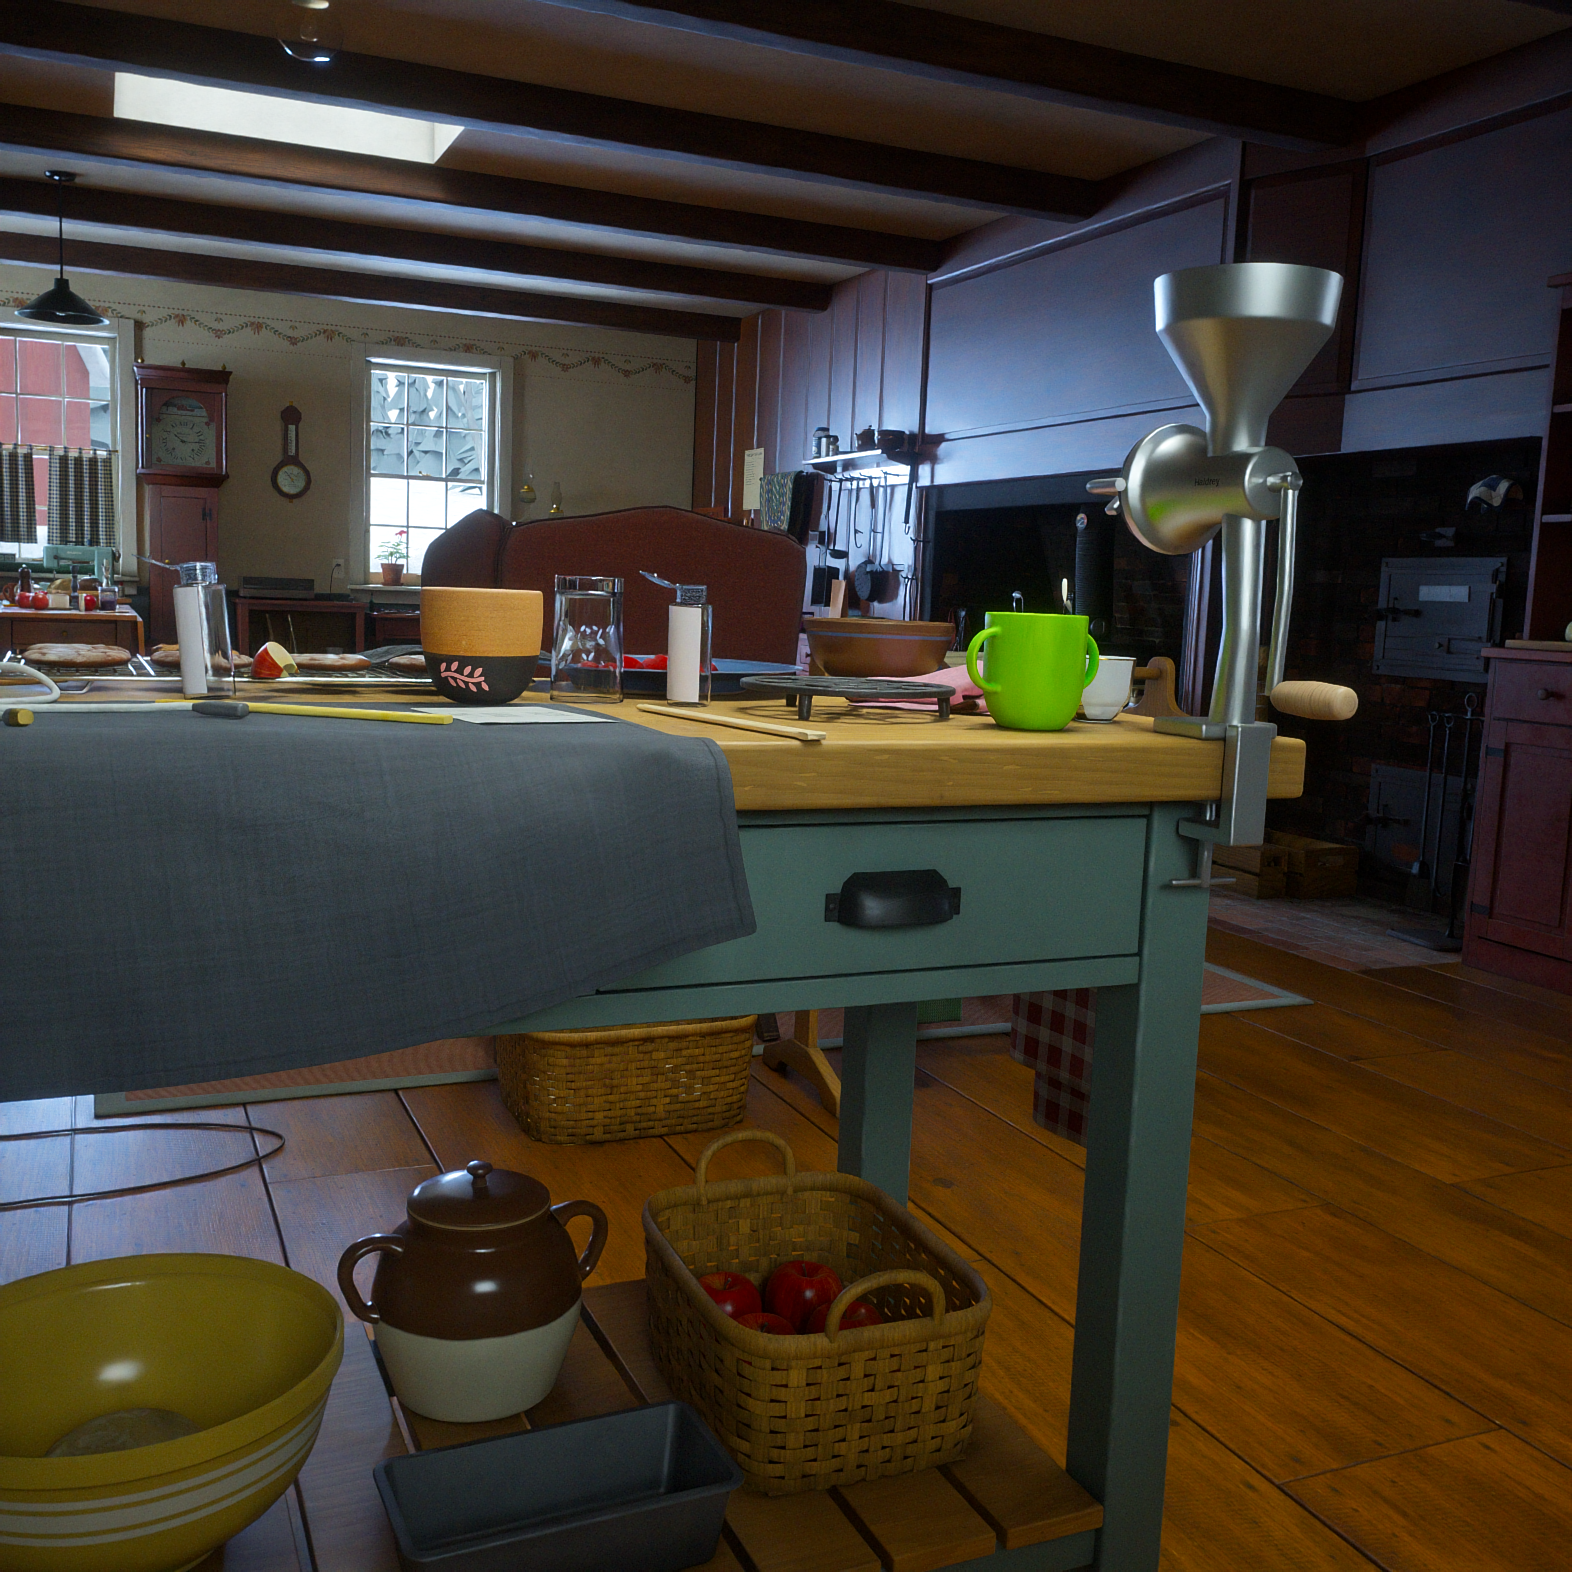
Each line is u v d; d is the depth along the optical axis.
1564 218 4.393
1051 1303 2.124
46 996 0.798
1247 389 1.098
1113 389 6.087
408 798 0.853
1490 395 4.624
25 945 0.795
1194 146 5.607
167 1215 2.291
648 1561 1.114
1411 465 5.073
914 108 5.334
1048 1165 2.641
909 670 1.491
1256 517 1.102
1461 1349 2.036
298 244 7.343
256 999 0.824
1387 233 4.994
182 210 7.120
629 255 7.904
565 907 0.854
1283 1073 3.218
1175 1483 1.698
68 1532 0.997
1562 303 4.108
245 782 0.835
